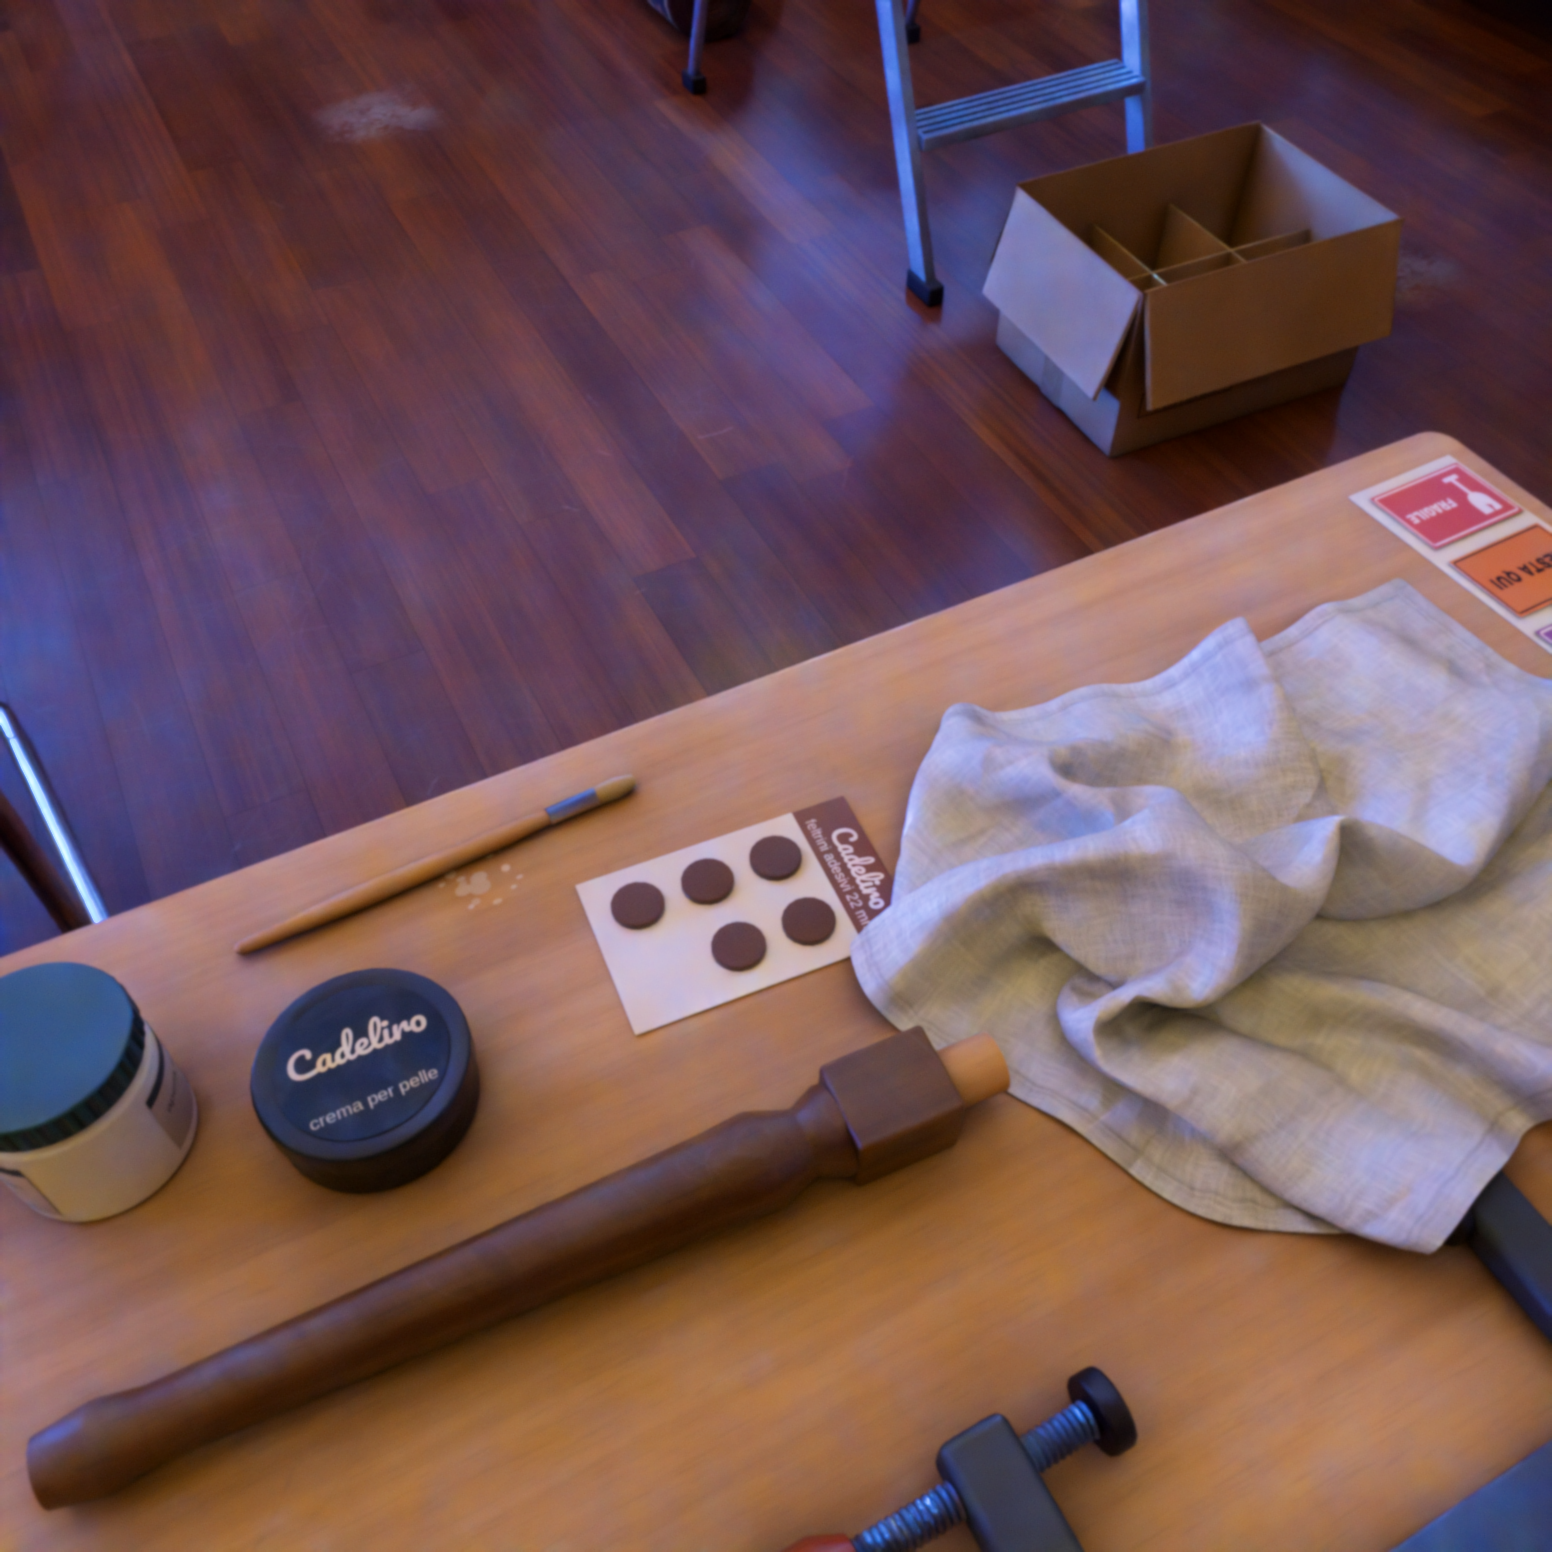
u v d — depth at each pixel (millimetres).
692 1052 525
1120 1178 492
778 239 2283
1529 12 2797
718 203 2358
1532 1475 419
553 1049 526
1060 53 2711
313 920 556
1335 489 734
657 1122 507
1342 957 545
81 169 2438
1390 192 2359
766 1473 432
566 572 1769
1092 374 1818
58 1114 436
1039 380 2000
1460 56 2679
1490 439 1928
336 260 2248
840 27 2794
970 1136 502
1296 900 500
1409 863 531
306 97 2611
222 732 1599
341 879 577
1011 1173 493
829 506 1849
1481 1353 454
